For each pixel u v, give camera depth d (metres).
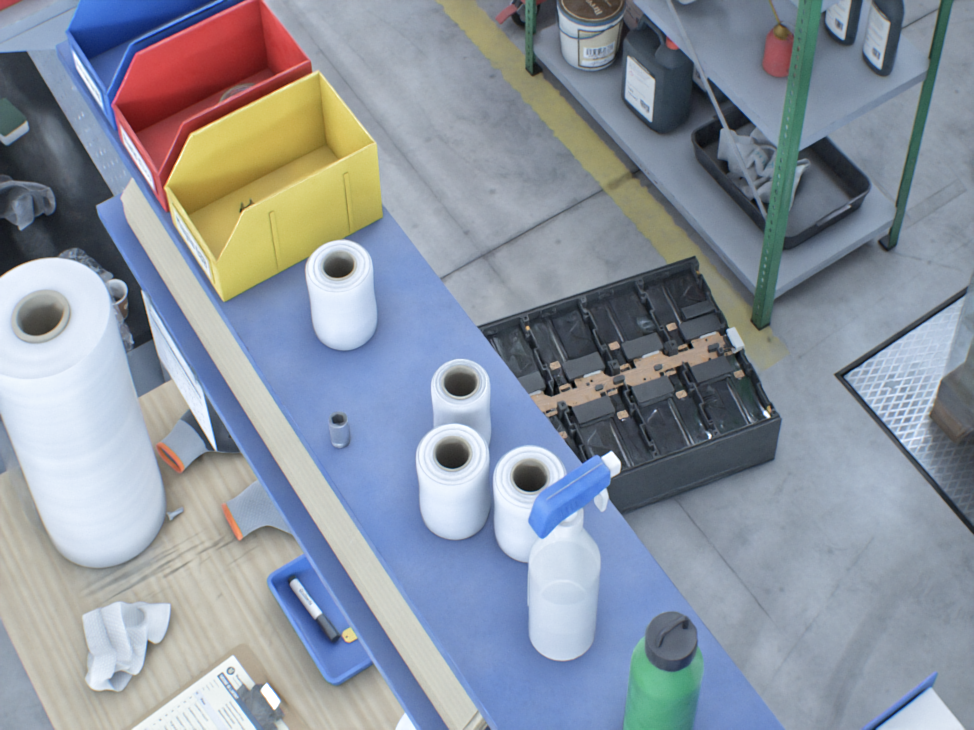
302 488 2.188
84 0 2.202
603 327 4.046
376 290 2.027
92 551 2.721
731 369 3.953
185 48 2.143
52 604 2.729
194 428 2.877
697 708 1.696
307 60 2.086
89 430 2.495
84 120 3.177
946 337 4.197
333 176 1.990
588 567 1.622
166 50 2.125
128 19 2.271
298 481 2.194
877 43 3.810
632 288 4.117
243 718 2.605
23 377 2.374
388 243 2.071
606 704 1.700
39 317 2.492
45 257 3.208
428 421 1.912
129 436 2.596
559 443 1.893
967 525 3.864
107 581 2.756
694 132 4.360
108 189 3.312
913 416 4.052
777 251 3.999
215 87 2.221
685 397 3.921
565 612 1.652
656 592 1.778
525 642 1.744
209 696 2.628
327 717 2.610
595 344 4.016
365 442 1.896
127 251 2.494
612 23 4.468
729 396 3.921
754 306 4.178
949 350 4.172
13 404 2.426
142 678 2.649
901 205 4.245
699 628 1.751
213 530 2.816
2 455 3.187
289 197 1.967
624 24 4.714
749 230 4.251
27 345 2.408
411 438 1.898
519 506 1.723
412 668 2.065
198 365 2.366
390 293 2.024
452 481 1.741
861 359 4.157
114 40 2.280
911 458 3.979
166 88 2.168
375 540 1.819
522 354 4.001
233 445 2.894
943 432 4.023
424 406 1.925
